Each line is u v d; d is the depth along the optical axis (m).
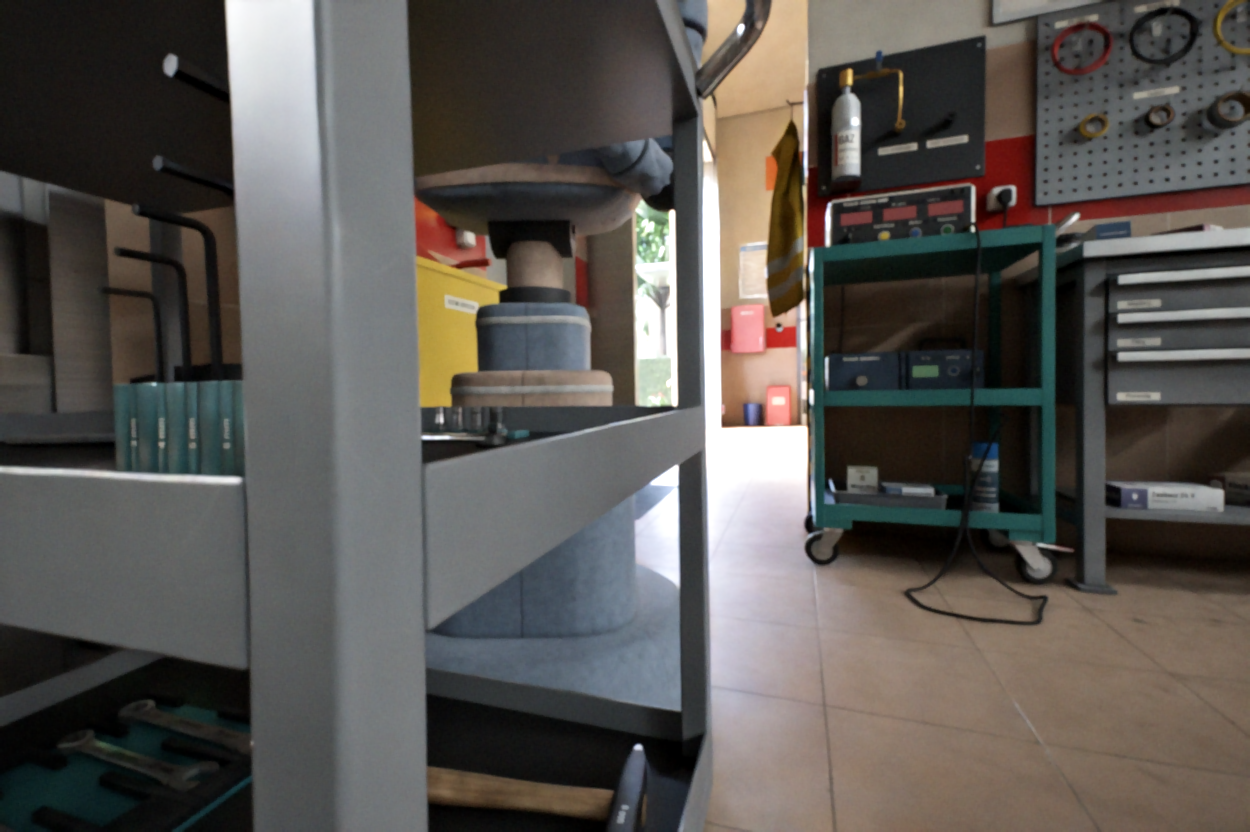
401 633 0.132
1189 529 1.689
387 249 0.128
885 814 0.699
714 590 1.453
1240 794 0.724
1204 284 1.337
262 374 0.120
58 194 0.757
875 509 1.545
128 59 0.437
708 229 6.909
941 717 0.897
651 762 0.551
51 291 0.750
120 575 0.136
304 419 0.116
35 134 0.559
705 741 0.537
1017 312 1.813
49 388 0.753
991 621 1.245
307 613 0.118
